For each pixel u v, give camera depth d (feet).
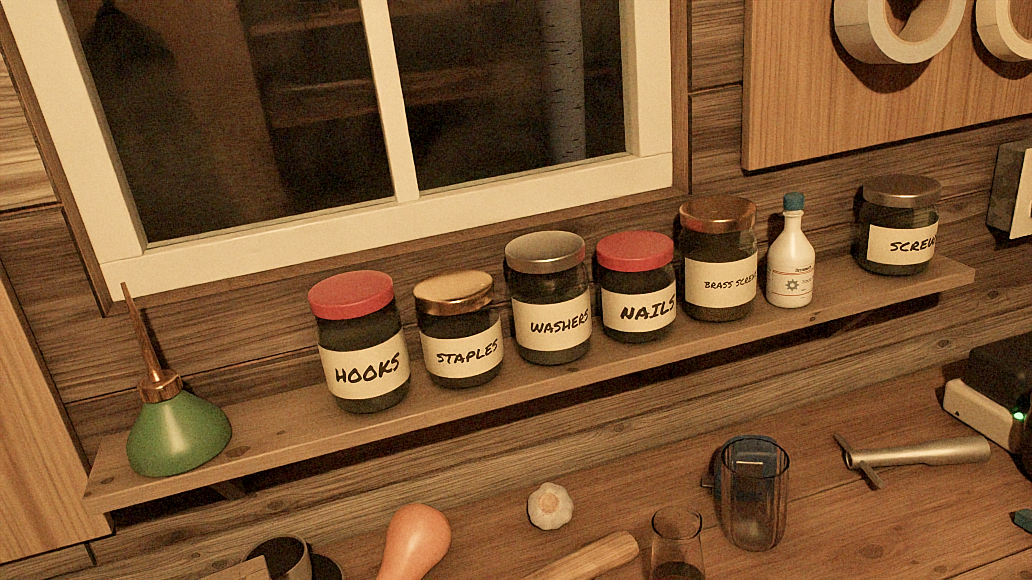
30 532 2.396
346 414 2.360
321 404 2.429
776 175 2.793
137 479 2.169
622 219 2.672
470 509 2.891
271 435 2.299
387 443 2.739
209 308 2.359
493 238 2.553
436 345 2.329
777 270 2.625
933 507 2.639
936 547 2.478
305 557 2.450
